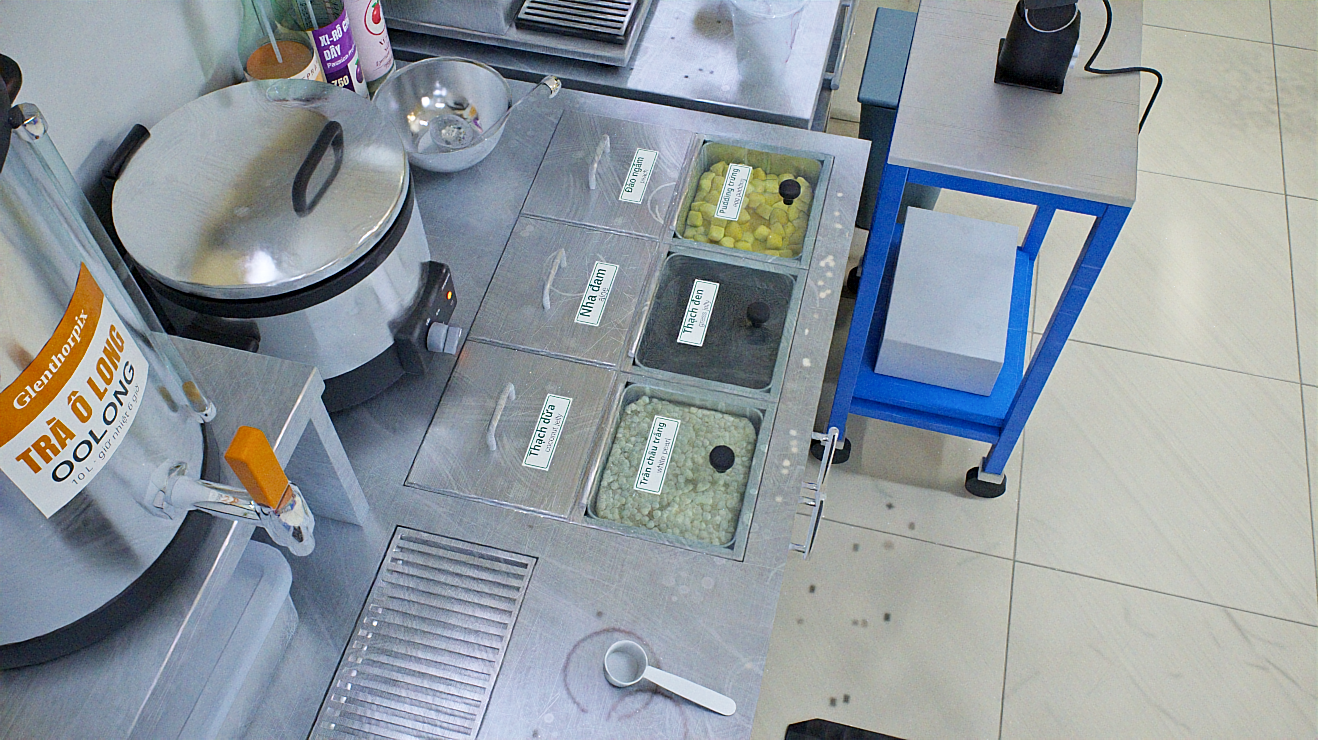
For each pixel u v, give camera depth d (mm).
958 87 1532
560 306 1217
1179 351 2241
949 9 1624
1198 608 1939
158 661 754
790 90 1413
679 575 1046
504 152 1354
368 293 1031
